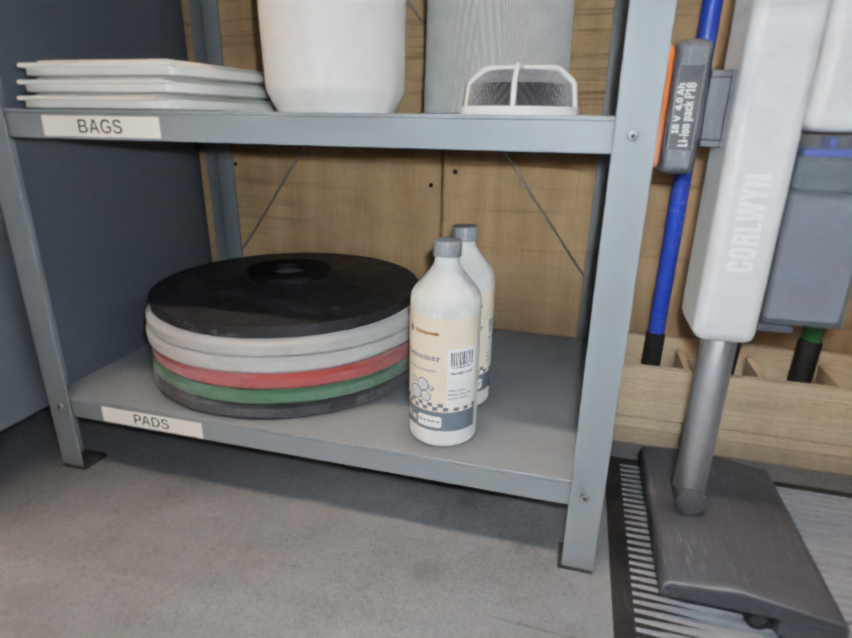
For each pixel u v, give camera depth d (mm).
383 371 777
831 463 833
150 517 723
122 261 919
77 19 794
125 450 866
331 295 807
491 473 637
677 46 494
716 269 533
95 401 769
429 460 654
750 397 823
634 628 571
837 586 622
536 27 670
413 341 646
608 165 913
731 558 584
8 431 913
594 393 568
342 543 683
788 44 461
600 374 560
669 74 501
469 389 654
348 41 588
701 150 878
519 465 639
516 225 993
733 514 655
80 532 695
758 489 712
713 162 547
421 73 952
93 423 941
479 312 635
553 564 656
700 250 564
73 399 780
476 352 649
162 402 767
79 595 604
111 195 884
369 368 750
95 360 886
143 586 617
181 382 741
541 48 681
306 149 1051
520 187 970
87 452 849
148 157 951
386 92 633
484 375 758
